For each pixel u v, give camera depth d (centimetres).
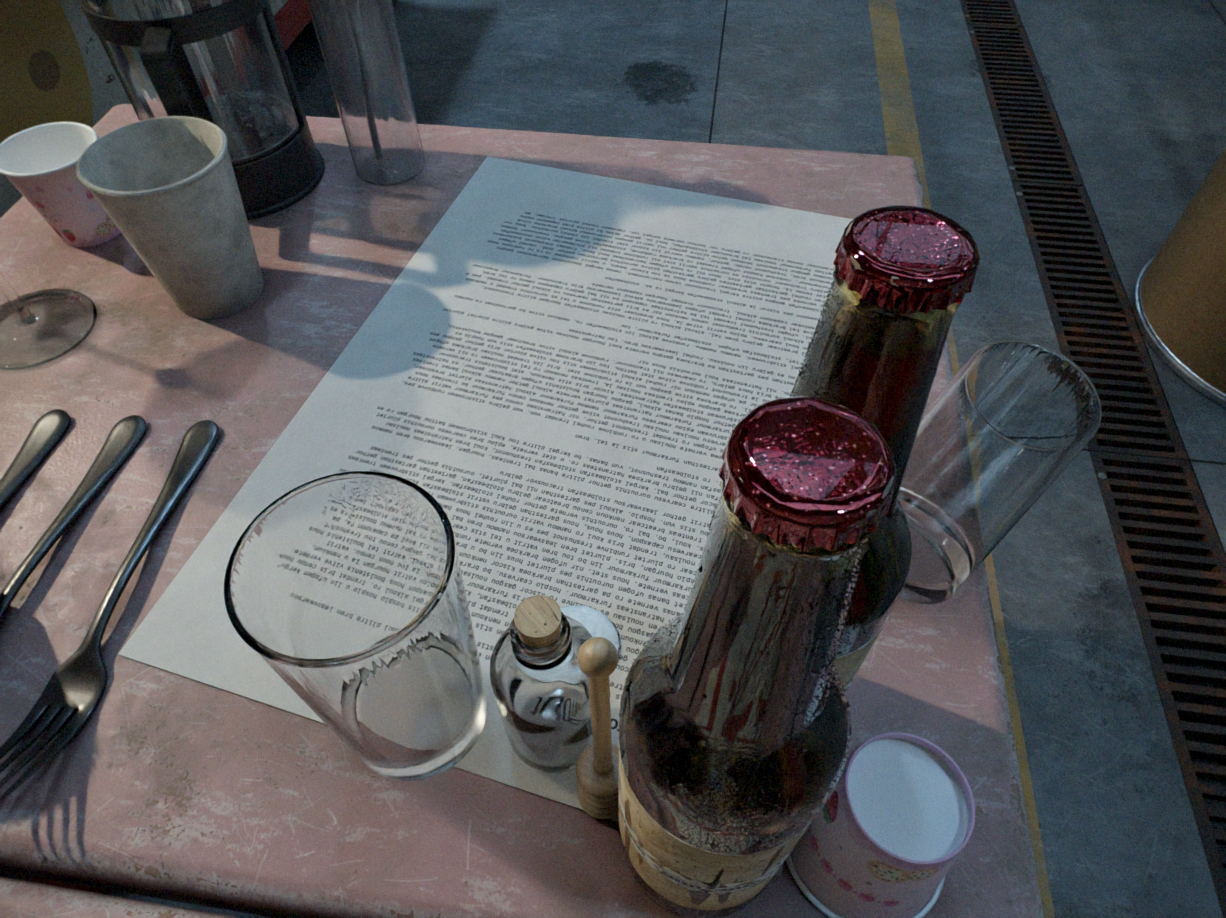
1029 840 31.2
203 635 36.4
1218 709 107.3
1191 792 100.8
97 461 42.4
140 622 36.9
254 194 54.9
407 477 41.8
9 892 30.2
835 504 11.9
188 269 46.1
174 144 47.0
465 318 49.3
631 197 56.9
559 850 30.8
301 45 227.7
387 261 52.9
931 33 228.2
